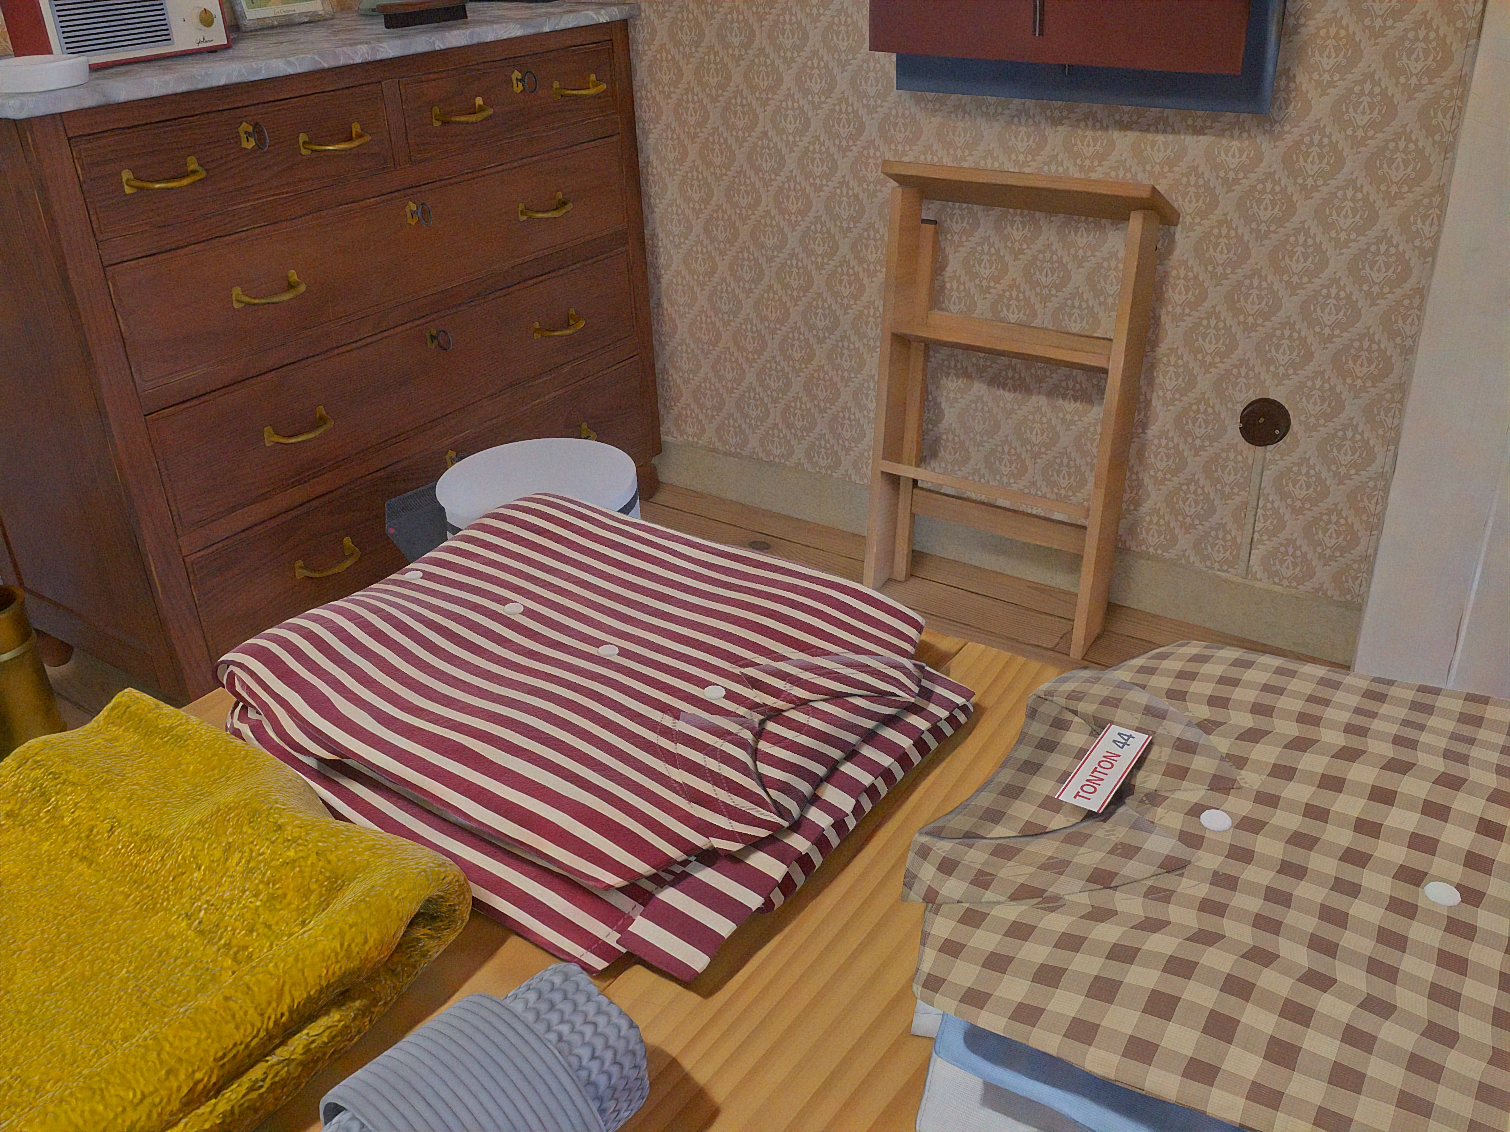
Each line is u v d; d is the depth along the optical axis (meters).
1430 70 1.648
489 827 0.503
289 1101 0.435
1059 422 2.151
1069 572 2.236
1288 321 1.873
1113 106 1.895
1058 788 0.459
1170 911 0.393
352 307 1.936
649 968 0.481
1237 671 0.507
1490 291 1.464
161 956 0.467
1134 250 1.829
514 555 0.693
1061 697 0.506
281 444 1.892
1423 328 1.505
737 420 2.559
